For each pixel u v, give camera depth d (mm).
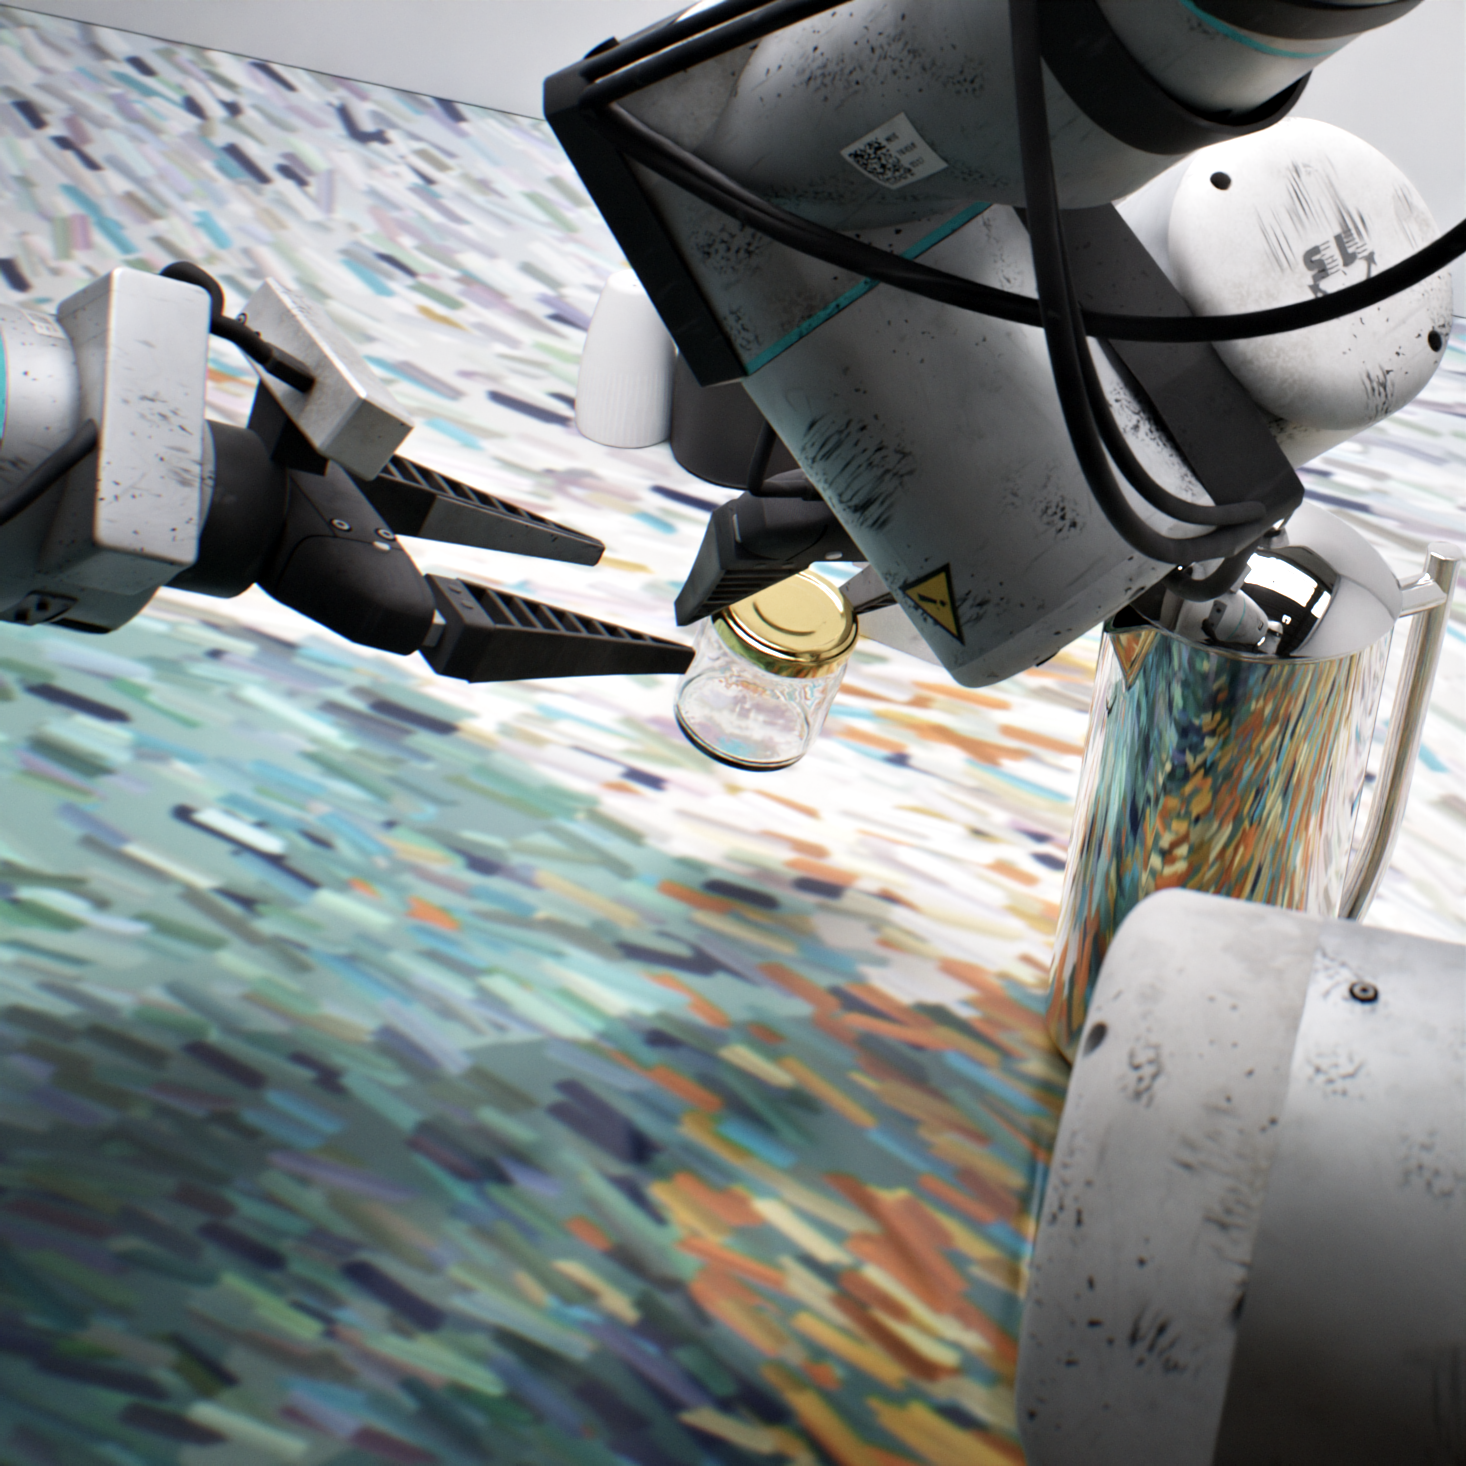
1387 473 1890
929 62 1052
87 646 1604
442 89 2098
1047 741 1645
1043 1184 1398
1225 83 1031
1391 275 1036
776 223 1096
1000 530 1119
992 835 1580
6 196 1933
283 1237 1317
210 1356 1264
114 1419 1234
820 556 1359
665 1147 1386
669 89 1112
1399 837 1621
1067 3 1017
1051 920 1536
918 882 1545
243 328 1271
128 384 1229
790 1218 1363
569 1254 1330
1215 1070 741
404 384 1828
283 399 1297
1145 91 1027
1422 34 1982
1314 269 1167
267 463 1302
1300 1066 742
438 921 1479
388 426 1283
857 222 1109
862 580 1476
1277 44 1017
